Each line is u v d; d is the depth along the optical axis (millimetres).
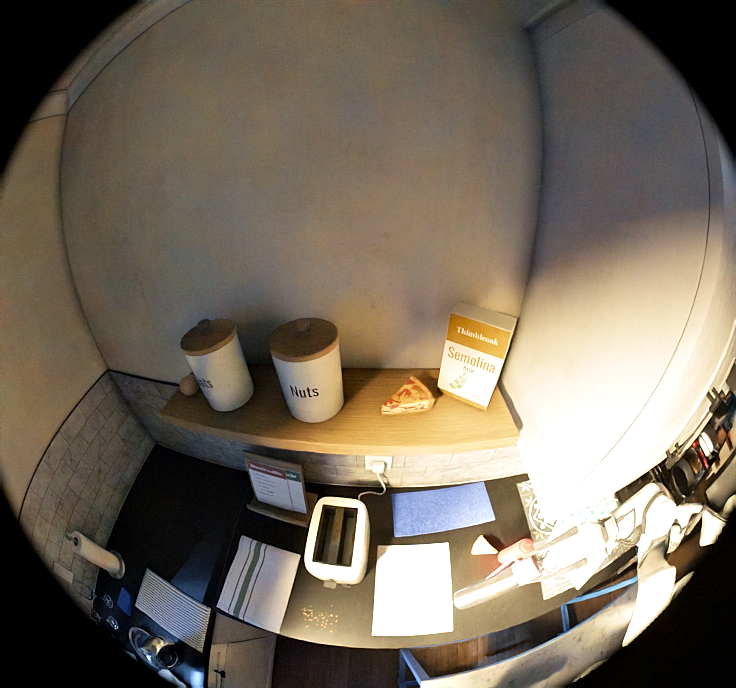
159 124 259
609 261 205
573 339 289
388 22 188
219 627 285
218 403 401
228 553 527
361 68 248
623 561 269
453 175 341
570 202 261
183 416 390
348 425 405
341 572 424
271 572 500
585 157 198
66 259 380
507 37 171
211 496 712
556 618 449
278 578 485
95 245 380
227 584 416
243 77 241
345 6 162
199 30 136
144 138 267
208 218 381
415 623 364
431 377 508
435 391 471
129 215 356
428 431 390
